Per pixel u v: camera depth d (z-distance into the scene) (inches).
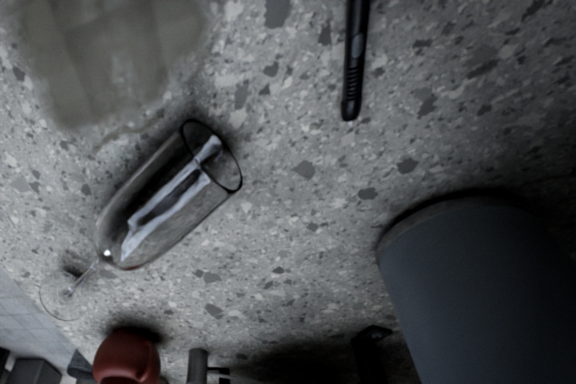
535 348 5.47
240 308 13.51
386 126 7.16
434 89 6.47
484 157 7.26
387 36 5.99
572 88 6.06
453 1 5.48
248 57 6.66
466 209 7.46
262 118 7.53
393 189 8.25
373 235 9.44
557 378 5.13
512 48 5.79
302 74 6.71
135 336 15.98
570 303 5.65
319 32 6.14
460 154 7.31
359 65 6.18
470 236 7.07
